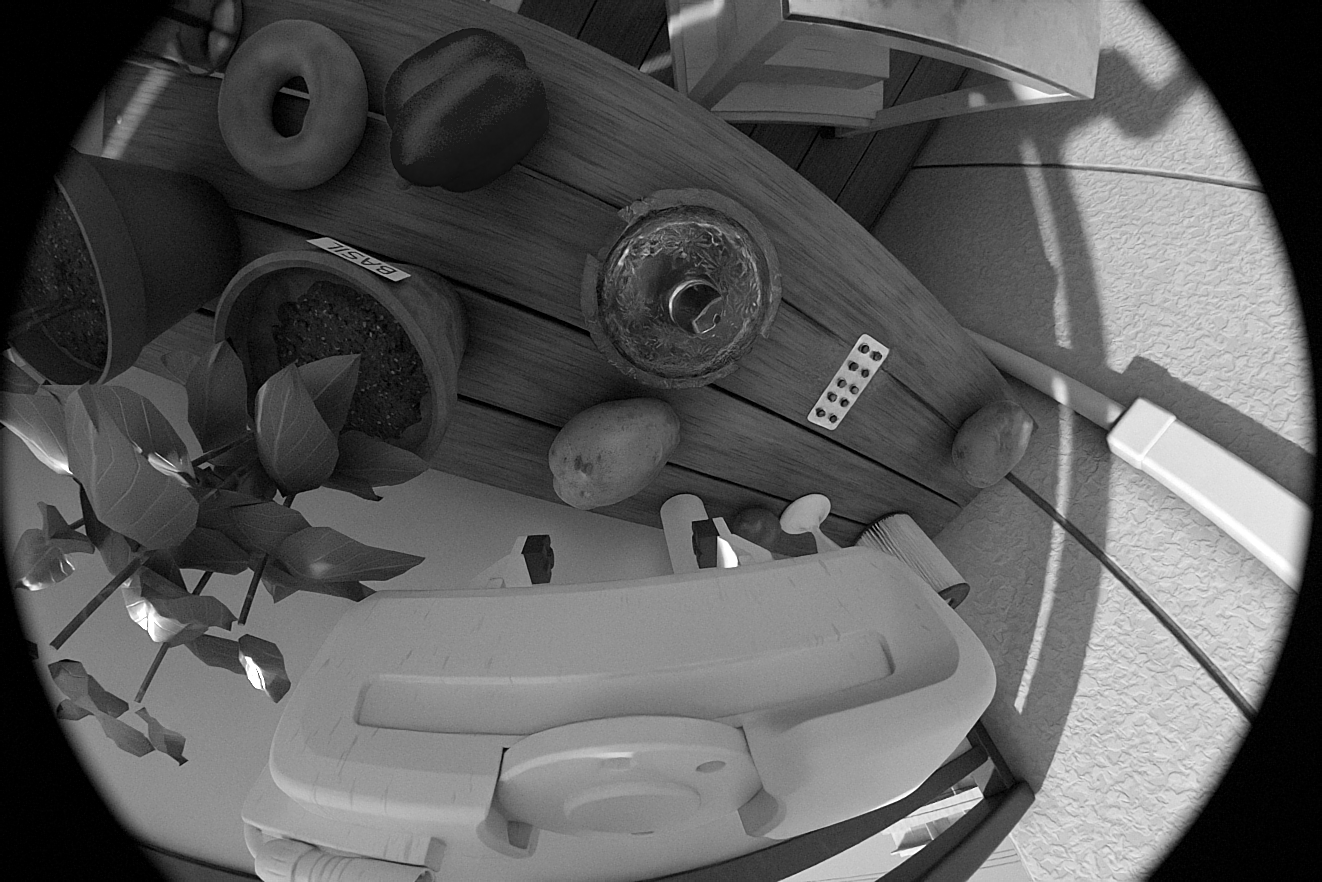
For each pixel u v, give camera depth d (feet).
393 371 0.551
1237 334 0.661
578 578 1.133
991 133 1.894
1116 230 1.150
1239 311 0.649
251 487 0.368
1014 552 1.426
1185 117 0.721
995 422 1.051
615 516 1.253
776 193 0.734
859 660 0.266
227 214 0.509
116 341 0.313
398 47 0.447
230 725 0.393
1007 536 1.482
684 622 0.320
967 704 0.180
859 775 0.178
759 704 0.242
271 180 0.458
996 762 1.052
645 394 0.996
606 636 0.309
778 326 0.932
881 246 0.830
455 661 0.278
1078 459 1.254
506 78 0.405
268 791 0.167
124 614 0.376
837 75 1.532
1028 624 1.253
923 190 2.478
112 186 0.246
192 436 0.734
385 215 0.631
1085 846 0.635
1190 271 0.831
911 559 1.331
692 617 0.325
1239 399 0.653
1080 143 1.293
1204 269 0.773
